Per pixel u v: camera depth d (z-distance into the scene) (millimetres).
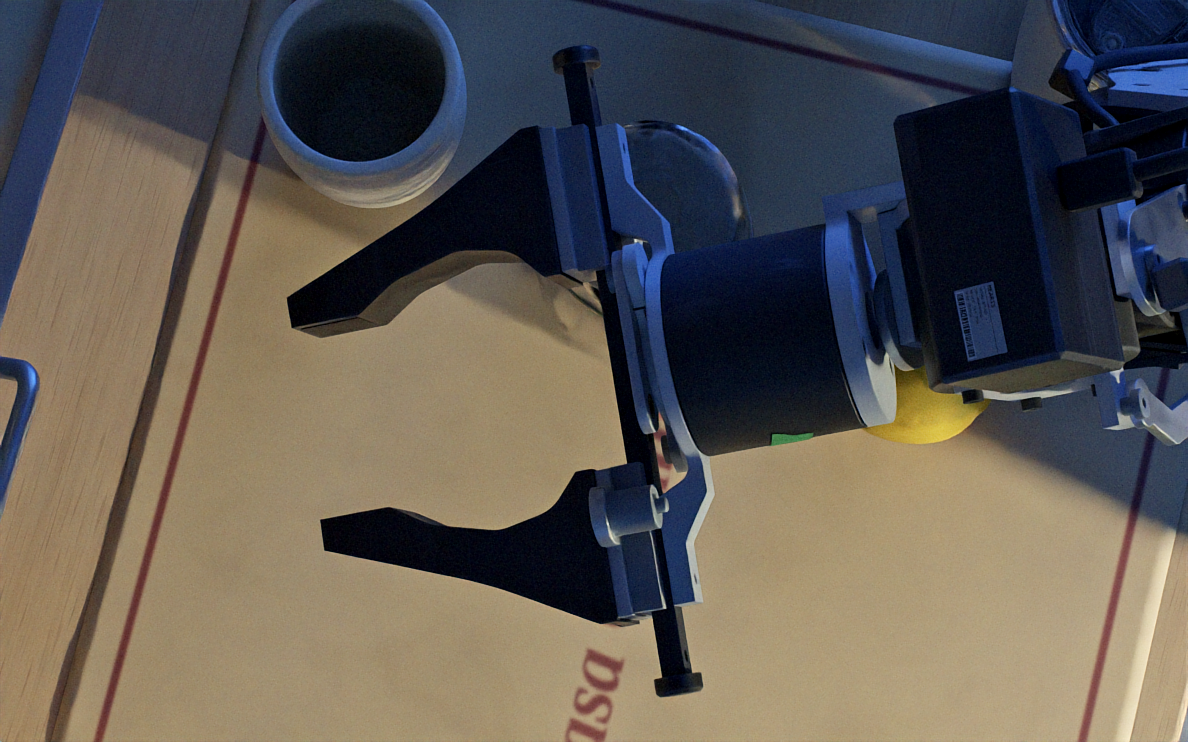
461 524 1354
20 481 1357
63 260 1371
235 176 1375
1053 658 1345
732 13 1385
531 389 1361
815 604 1348
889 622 1347
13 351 1365
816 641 1346
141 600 1349
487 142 1377
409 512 918
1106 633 1346
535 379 1362
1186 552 1351
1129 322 867
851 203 884
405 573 1351
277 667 1345
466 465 1357
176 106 1380
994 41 1383
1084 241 803
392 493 1356
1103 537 1352
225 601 1349
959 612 1348
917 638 1346
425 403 1361
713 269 882
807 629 1347
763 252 881
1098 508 1353
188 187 1375
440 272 924
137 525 1354
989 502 1354
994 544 1352
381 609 1349
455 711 1342
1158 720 1341
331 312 916
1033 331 775
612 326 904
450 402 1361
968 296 783
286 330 1365
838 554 1351
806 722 1341
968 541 1352
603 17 1385
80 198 1374
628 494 881
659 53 1382
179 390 1362
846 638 1346
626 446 900
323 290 918
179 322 1366
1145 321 934
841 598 1349
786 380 871
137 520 1354
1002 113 782
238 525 1354
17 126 1223
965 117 786
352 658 1346
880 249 1370
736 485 1356
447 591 1350
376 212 1373
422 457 1358
